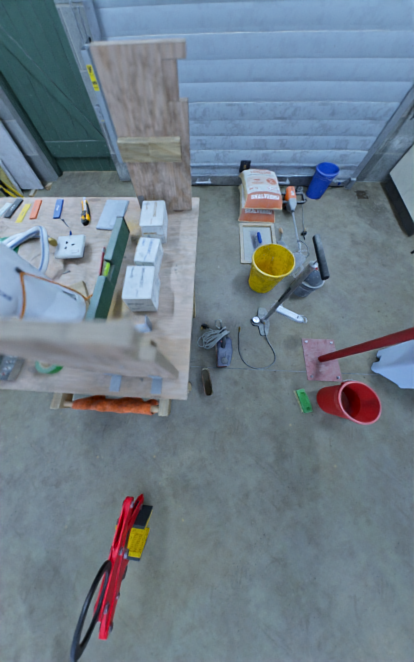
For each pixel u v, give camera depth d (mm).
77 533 916
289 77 1158
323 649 754
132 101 340
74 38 1089
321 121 1335
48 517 941
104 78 315
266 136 1434
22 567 875
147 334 410
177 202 522
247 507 932
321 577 833
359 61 1082
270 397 1111
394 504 915
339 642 759
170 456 1021
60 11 1008
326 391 1025
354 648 751
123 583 847
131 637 785
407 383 1039
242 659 753
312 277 1291
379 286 1350
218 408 1099
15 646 782
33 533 920
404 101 1201
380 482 949
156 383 371
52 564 876
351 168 1585
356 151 1480
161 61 296
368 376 1134
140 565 867
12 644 784
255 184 1446
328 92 1206
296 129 1384
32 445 1059
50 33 1151
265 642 768
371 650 747
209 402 1112
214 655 759
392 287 1344
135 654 767
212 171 1678
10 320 119
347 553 858
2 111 1406
